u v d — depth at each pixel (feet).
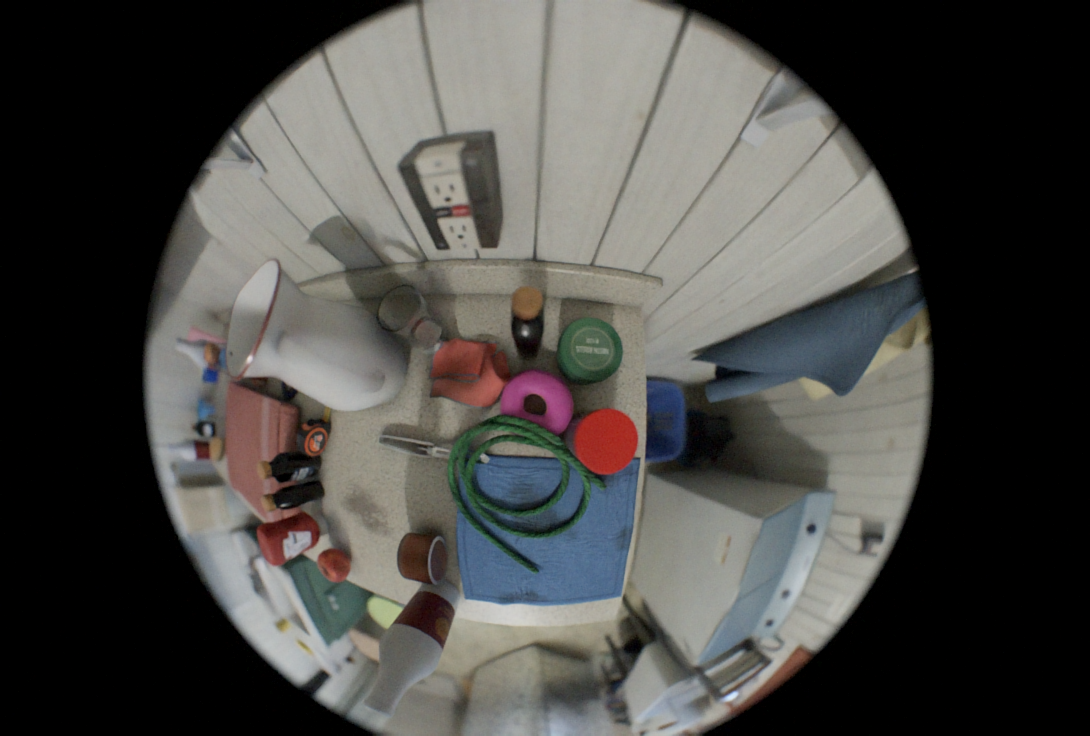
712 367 2.646
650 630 2.495
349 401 0.750
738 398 3.379
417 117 0.302
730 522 1.644
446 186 0.440
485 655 2.825
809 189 0.220
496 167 0.501
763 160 0.255
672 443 3.407
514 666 2.314
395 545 0.937
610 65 0.174
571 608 0.904
